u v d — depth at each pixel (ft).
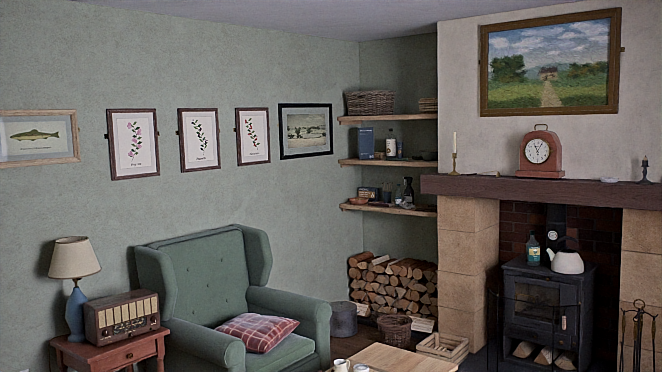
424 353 12.573
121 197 10.498
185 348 9.665
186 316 10.872
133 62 10.534
